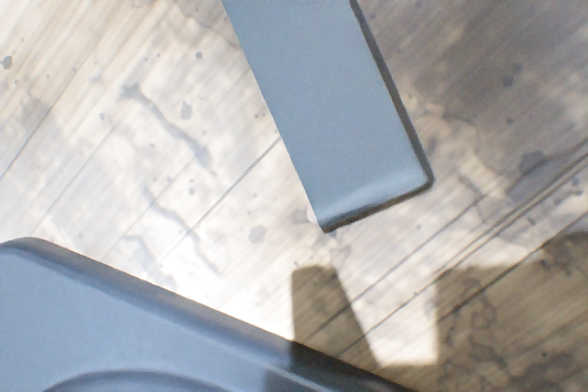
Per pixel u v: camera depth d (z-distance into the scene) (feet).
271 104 0.474
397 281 0.476
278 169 0.505
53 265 0.586
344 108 0.449
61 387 0.587
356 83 0.443
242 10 0.473
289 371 0.489
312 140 0.464
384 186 0.445
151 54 0.542
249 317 0.540
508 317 0.444
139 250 0.581
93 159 0.589
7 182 0.643
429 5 0.435
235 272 0.539
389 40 0.450
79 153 0.595
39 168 0.621
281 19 0.460
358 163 0.451
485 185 0.437
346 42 0.441
